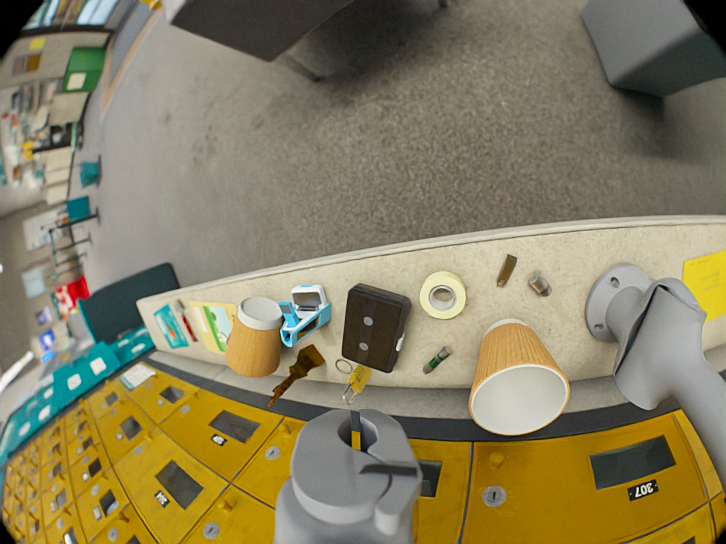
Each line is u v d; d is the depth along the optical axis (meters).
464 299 0.274
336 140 0.935
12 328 2.198
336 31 0.719
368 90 0.805
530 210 0.772
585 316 0.236
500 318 0.285
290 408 0.390
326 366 0.428
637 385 0.130
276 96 0.933
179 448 0.310
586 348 0.249
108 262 2.776
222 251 1.433
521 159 0.717
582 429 0.198
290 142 1.005
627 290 0.181
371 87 0.796
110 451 0.279
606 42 0.298
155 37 0.960
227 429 0.534
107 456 0.263
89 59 1.041
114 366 0.688
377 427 0.142
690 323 0.085
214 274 1.550
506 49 0.553
